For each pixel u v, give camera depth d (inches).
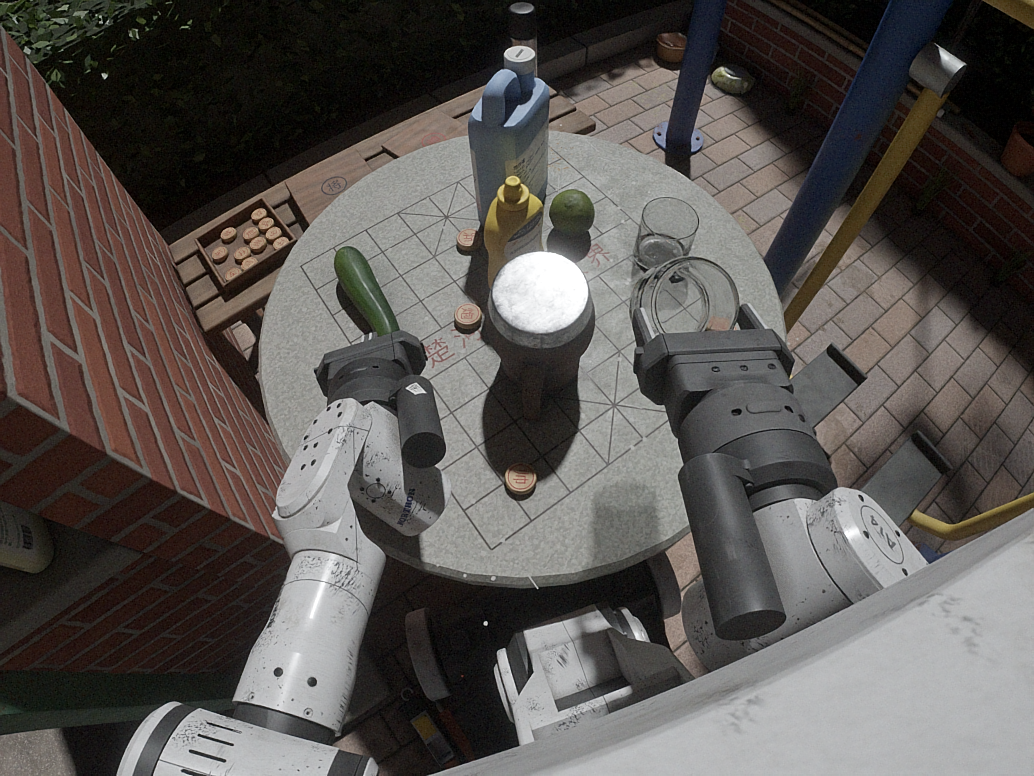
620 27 86.56
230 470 31.98
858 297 66.16
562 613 43.50
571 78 85.69
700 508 11.01
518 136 26.97
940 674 2.09
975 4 56.86
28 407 14.41
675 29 91.58
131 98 55.77
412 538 25.80
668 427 28.15
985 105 71.70
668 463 27.31
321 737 11.65
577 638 23.96
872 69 27.57
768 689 2.40
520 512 26.32
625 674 22.34
